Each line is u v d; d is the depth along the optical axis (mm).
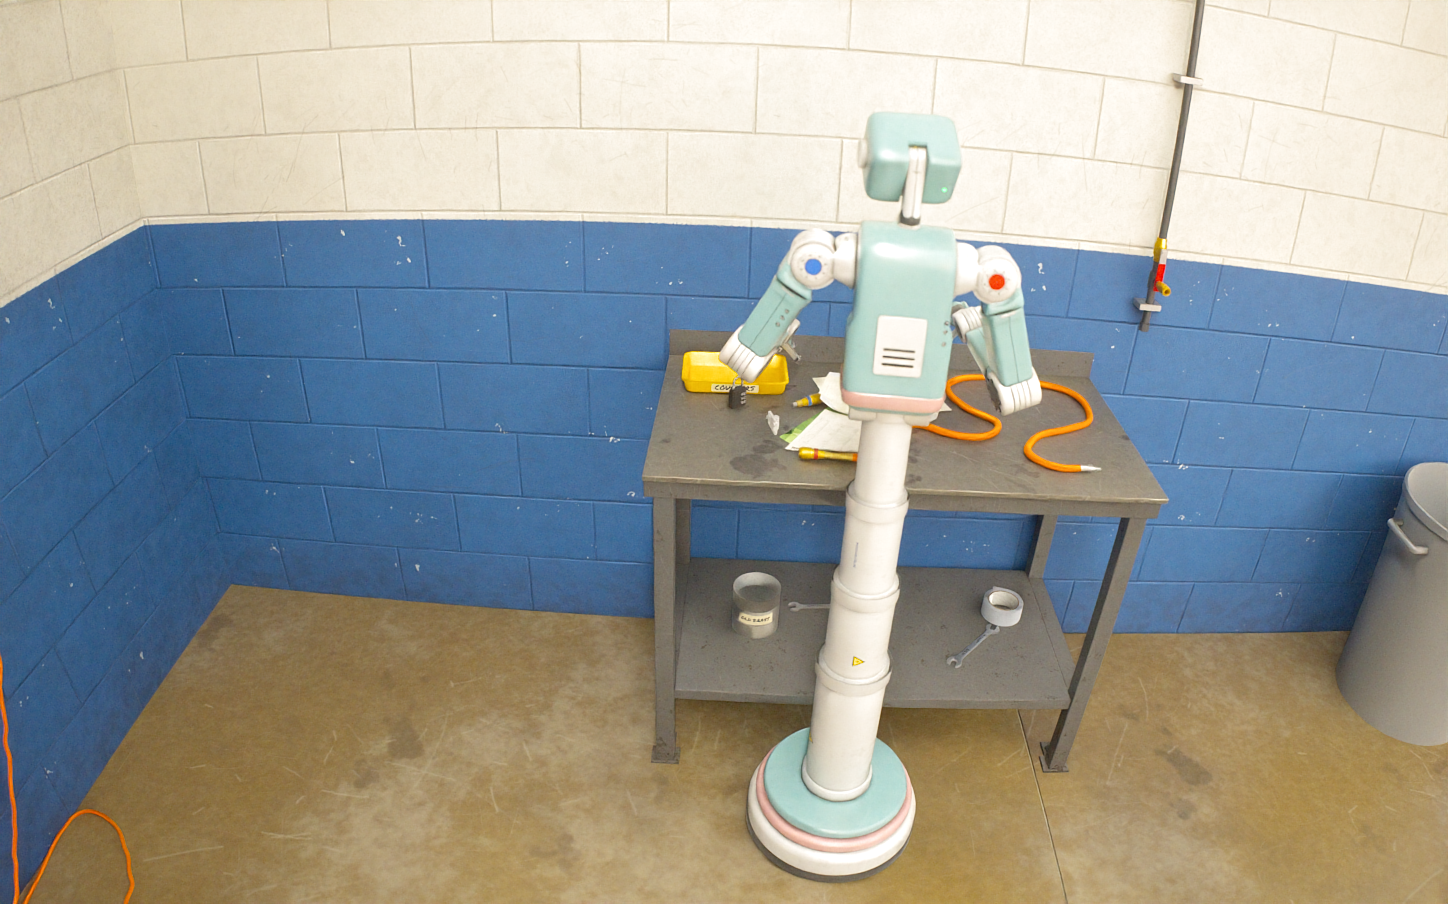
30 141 1782
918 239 1462
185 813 2054
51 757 1930
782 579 2597
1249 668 2620
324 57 2054
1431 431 2378
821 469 1917
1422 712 2231
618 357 2410
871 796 2052
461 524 2690
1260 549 2608
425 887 1952
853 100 2065
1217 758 2306
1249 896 1905
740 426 2068
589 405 2481
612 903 1950
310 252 2300
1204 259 2190
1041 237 2195
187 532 2592
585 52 2039
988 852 2078
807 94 2065
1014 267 1481
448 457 2581
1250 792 2190
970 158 2114
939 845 2101
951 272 1448
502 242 2271
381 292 2348
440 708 2452
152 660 2398
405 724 2391
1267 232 2140
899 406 1564
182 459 2554
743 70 2045
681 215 2220
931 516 2600
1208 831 2090
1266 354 2302
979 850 2084
